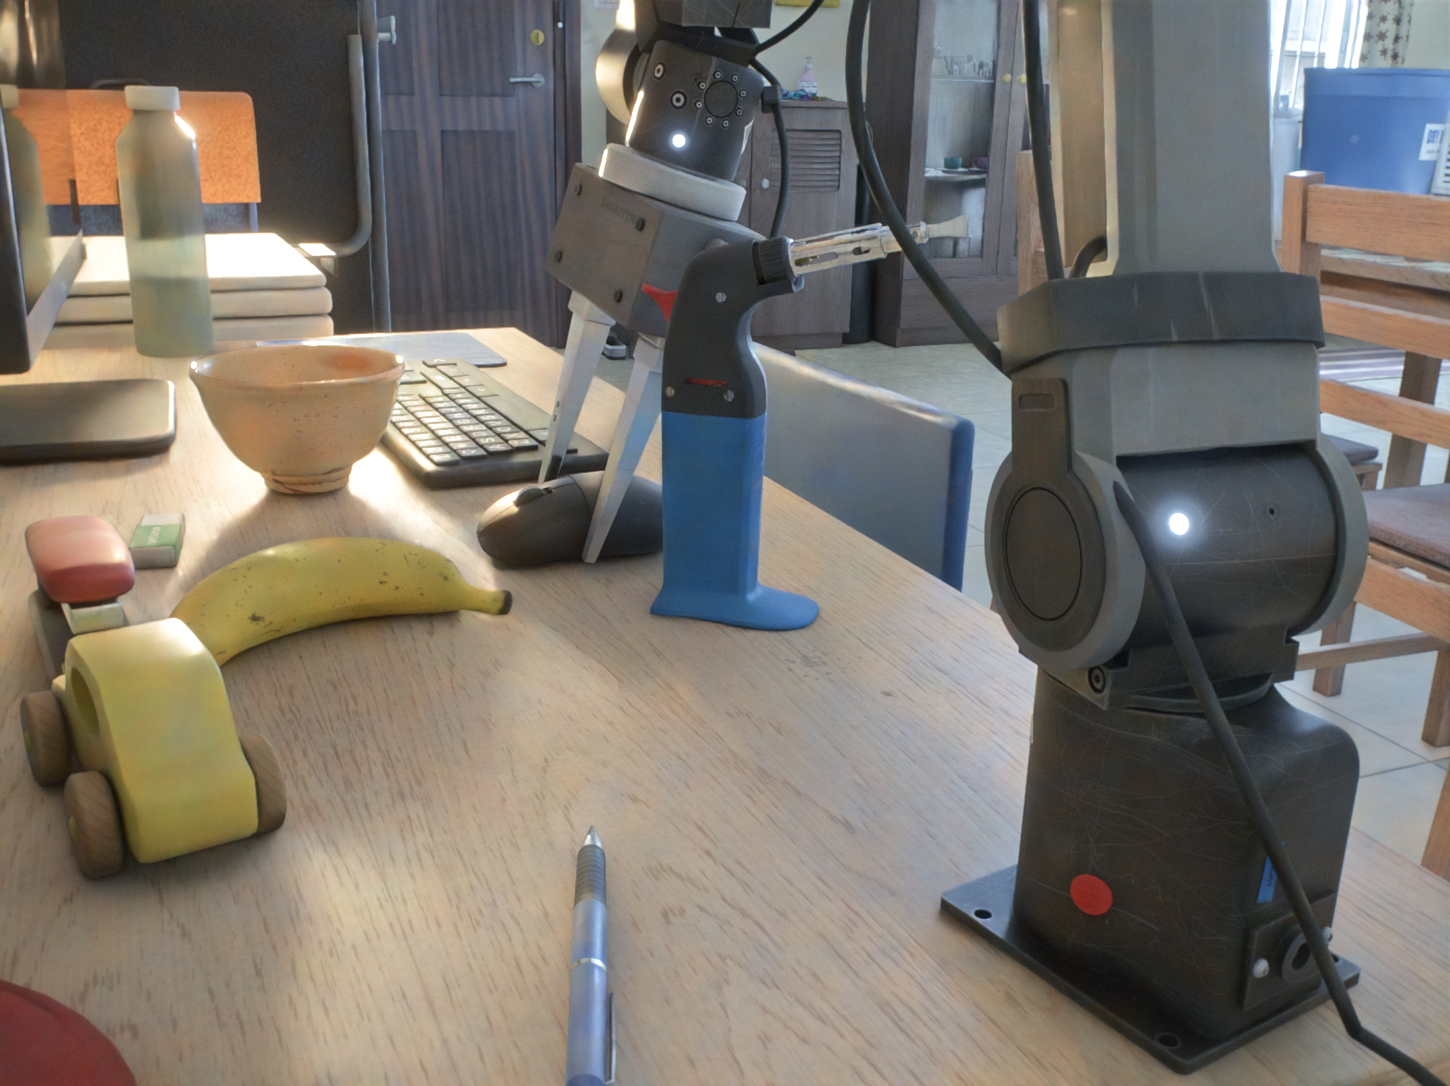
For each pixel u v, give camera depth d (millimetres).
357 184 2009
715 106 660
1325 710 2411
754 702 577
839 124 5344
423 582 650
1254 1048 373
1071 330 349
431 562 654
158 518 759
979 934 420
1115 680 368
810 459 1025
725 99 660
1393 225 1735
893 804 497
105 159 1686
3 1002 349
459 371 1131
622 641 637
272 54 1945
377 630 643
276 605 611
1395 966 410
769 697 582
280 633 624
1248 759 354
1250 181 361
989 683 601
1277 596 370
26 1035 337
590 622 659
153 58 1888
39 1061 328
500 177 5244
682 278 631
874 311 5844
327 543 638
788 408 1046
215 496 842
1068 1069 363
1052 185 348
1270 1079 361
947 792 507
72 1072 325
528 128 5237
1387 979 403
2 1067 324
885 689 593
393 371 833
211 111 1719
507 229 5312
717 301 626
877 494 949
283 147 1986
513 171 5257
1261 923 363
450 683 588
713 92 657
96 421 957
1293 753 354
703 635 646
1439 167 6642
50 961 397
